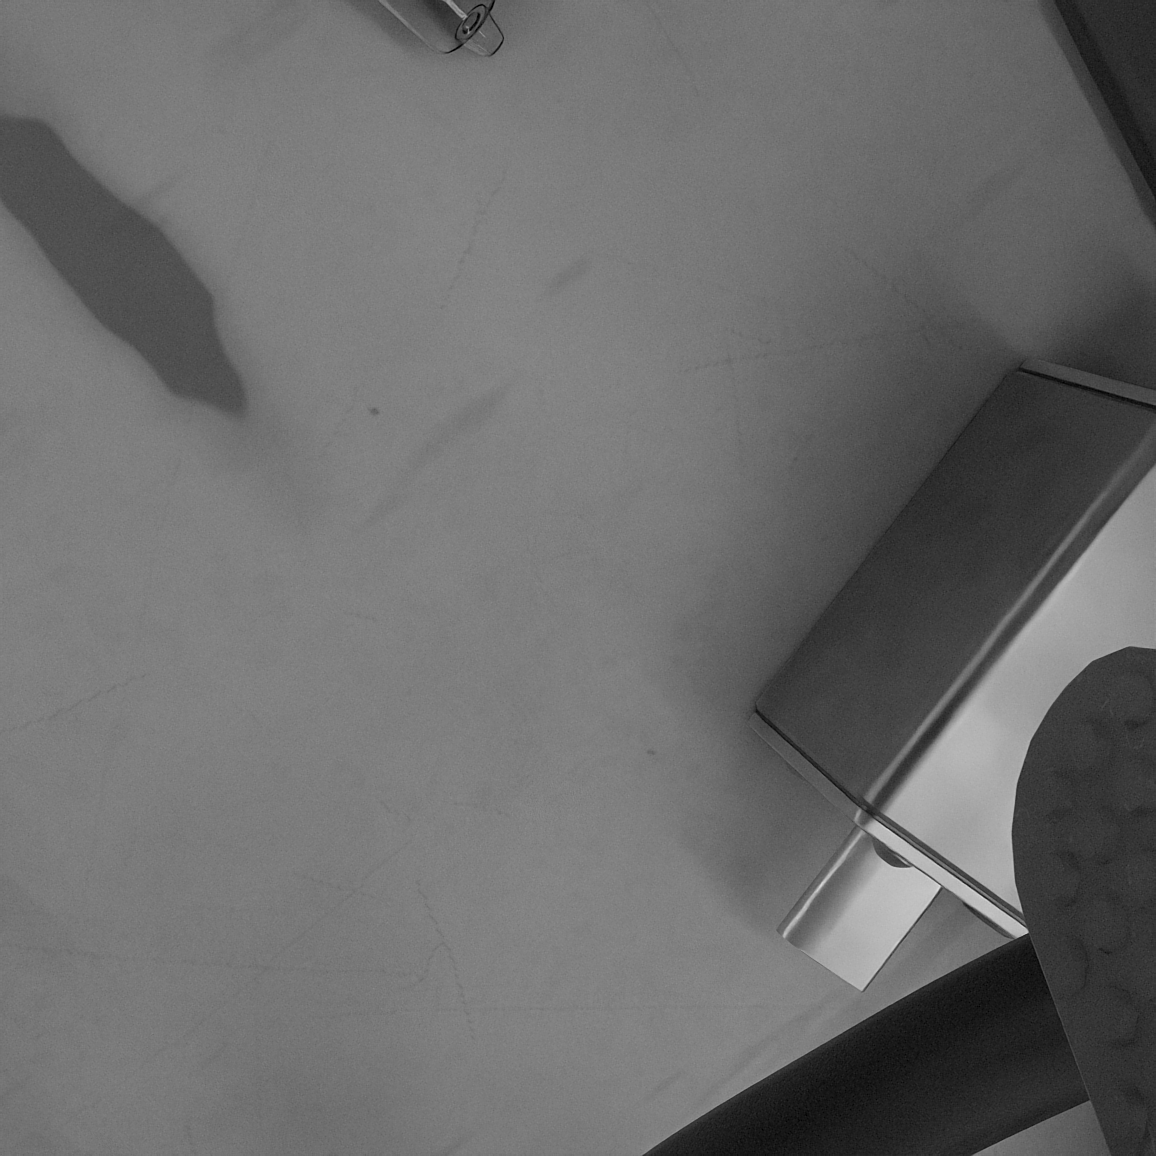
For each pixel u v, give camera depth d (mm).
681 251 169
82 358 156
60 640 162
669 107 165
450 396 167
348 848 177
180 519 162
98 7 148
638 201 167
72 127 150
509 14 158
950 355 181
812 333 176
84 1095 176
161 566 163
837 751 167
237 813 172
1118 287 185
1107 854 89
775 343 175
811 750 171
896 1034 115
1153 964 84
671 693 183
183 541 163
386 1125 187
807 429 179
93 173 152
